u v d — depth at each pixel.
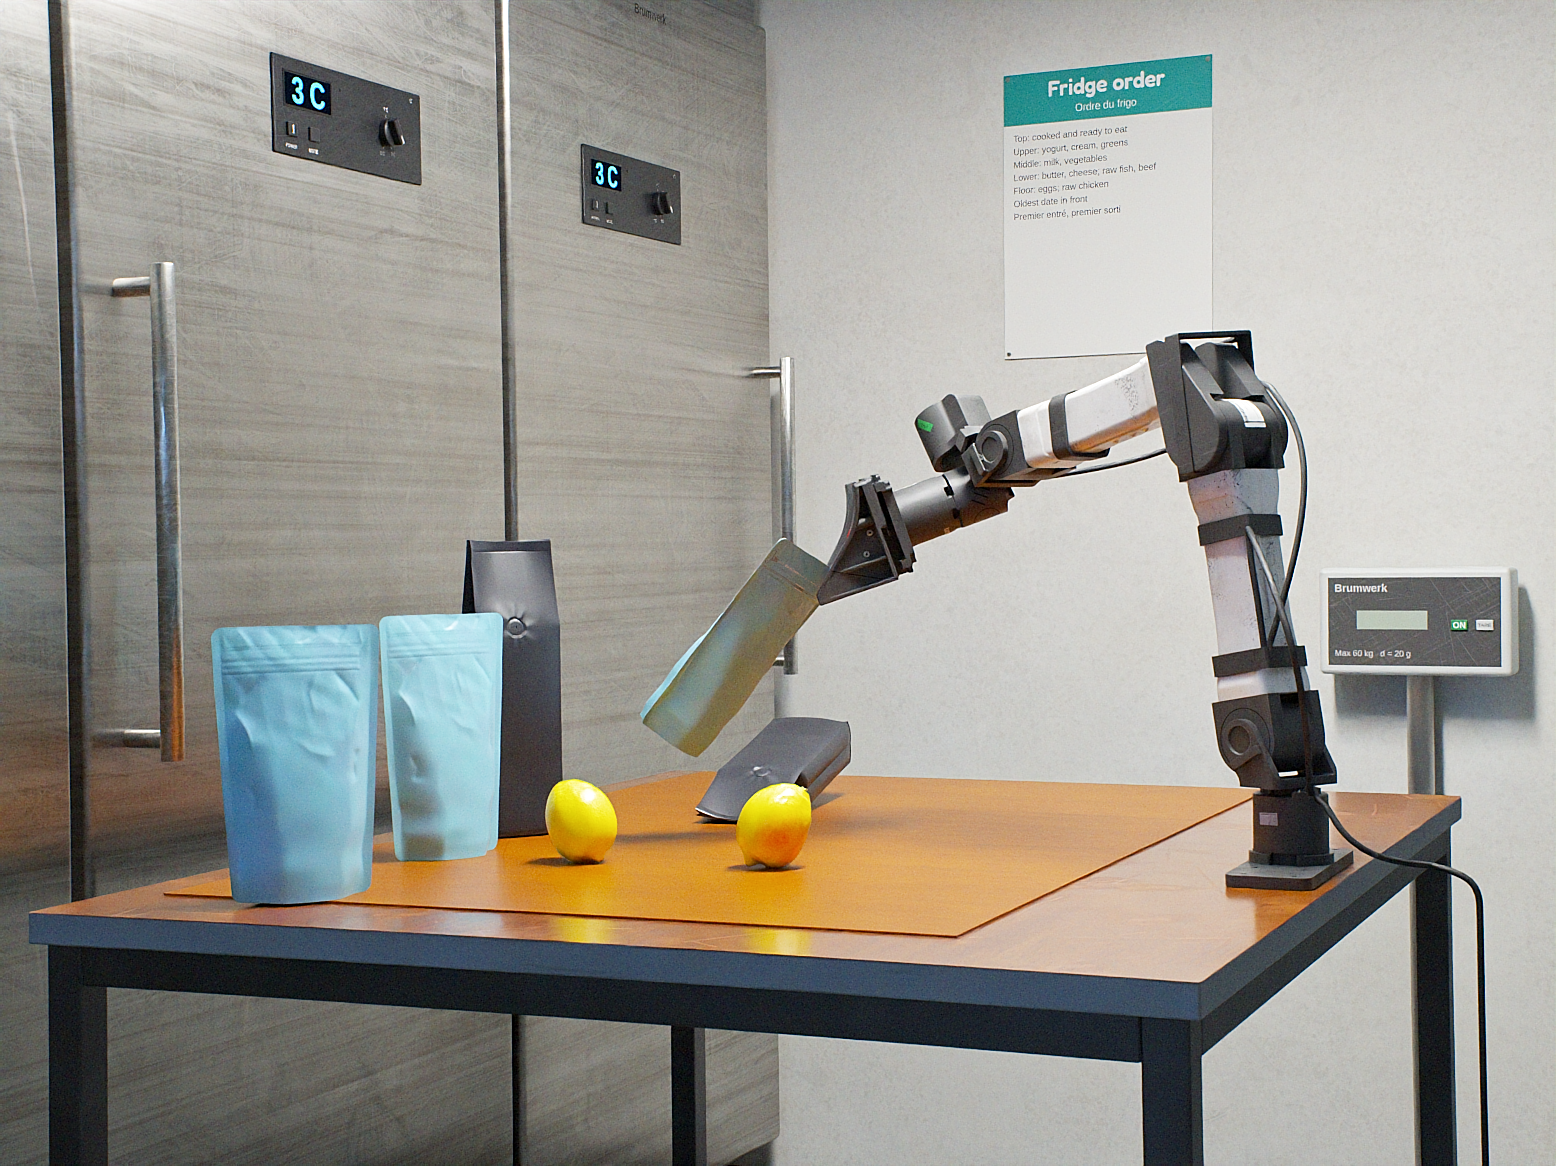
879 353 3.566
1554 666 3.186
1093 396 2.210
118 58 2.290
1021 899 1.929
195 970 1.911
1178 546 3.387
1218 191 3.350
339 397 2.602
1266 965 1.766
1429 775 3.203
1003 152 3.474
